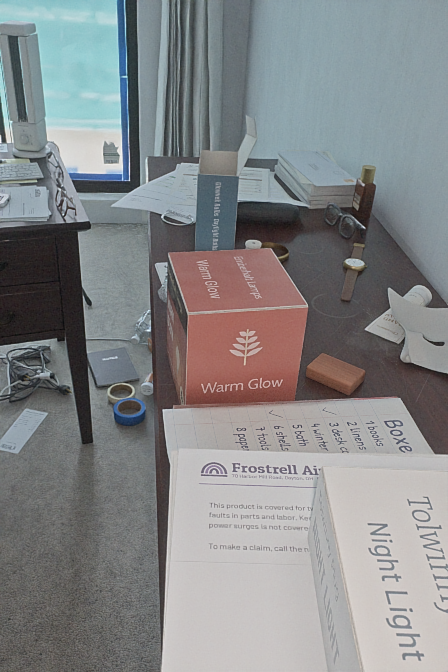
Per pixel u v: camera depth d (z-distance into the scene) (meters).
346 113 1.600
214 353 0.705
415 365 0.881
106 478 1.867
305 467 0.434
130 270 2.997
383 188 1.361
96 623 1.484
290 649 0.324
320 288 1.058
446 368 0.871
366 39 1.456
